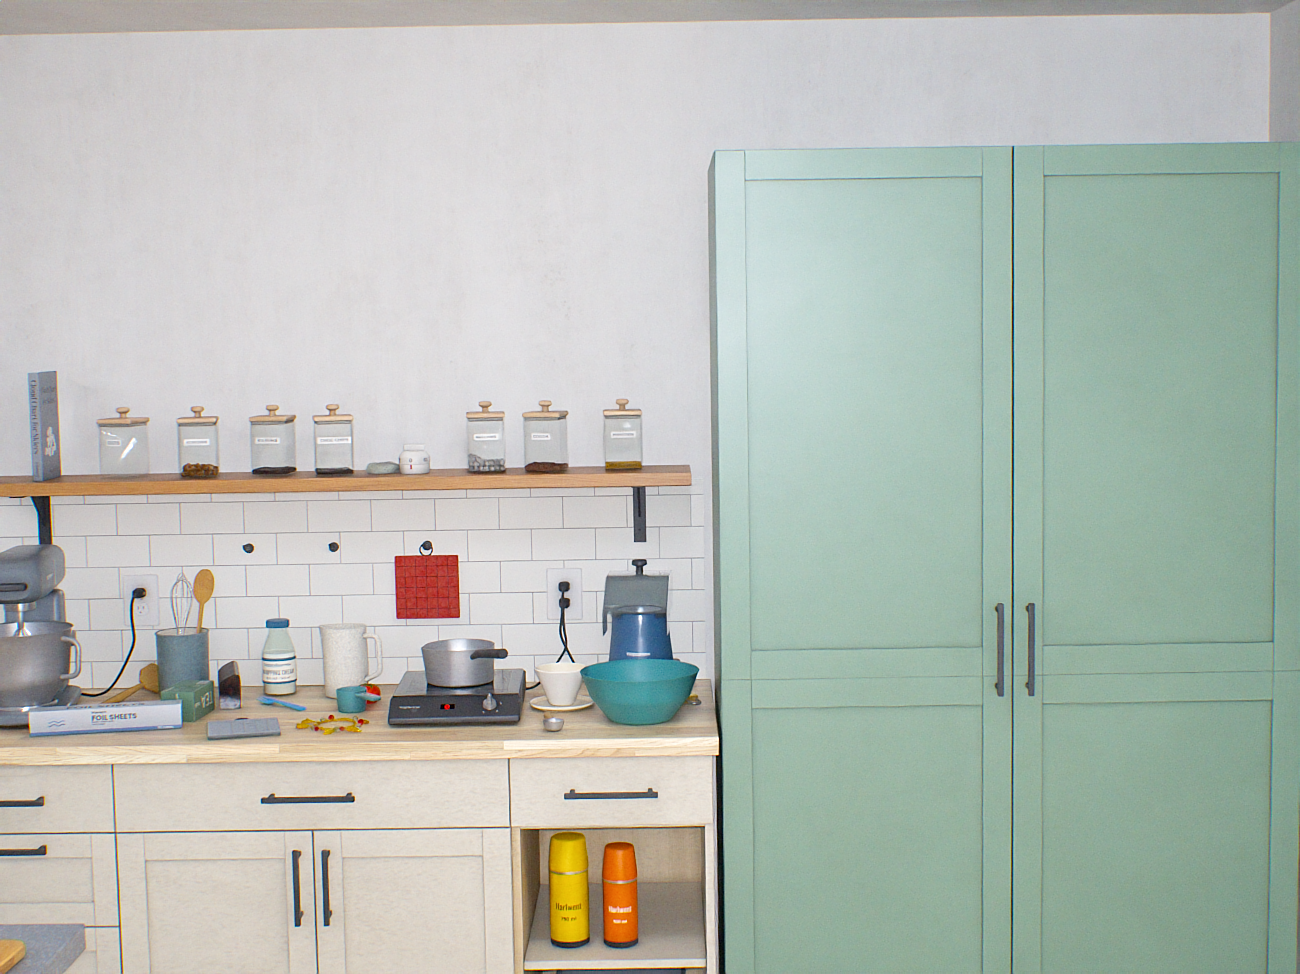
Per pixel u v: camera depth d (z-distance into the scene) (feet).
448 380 14.565
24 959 8.399
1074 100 14.353
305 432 14.605
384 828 12.919
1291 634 12.803
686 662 14.730
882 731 12.900
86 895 12.956
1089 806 12.944
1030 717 12.861
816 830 12.965
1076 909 13.012
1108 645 12.814
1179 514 12.755
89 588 14.690
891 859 12.983
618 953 13.208
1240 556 12.781
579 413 14.585
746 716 12.866
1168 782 12.927
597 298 14.503
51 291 14.510
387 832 12.882
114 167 14.421
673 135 14.386
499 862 12.899
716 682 14.175
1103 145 12.503
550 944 13.421
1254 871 12.984
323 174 14.421
